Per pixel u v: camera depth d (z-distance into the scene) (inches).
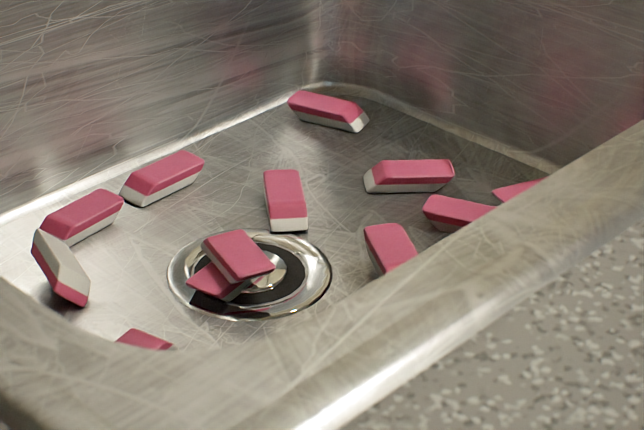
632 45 29.17
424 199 30.44
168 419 13.04
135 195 29.99
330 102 33.80
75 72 29.57
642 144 18.42
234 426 12.95
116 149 31.22
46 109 29.29
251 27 33.34
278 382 13.58
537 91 31.41
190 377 13.64
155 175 30.26
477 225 16.41
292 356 13.98
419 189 30.63
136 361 13.86
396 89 34.66
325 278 27.36
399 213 29.86
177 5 31.22
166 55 31.47
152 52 31.10
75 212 28.74
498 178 31.38
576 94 30.64
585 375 13.93
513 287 15.13
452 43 32.81
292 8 34.20
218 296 26.17
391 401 13.49
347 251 28.40
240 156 32.13
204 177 31.18
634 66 29.30
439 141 33.02
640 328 14.70
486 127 32.88
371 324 14.51
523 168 31.84
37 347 14.04
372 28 34.53
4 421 13.08
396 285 15.20
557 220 16.54
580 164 17.87
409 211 29.95
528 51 31.23
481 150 32.63
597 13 29.55
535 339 14.48
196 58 32.24
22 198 29.58
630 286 15.44
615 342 14.46
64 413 12.99
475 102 32.88
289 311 26.28
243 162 31.86
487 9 31.71
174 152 32.25
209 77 32.78
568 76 30.64
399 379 13.73
